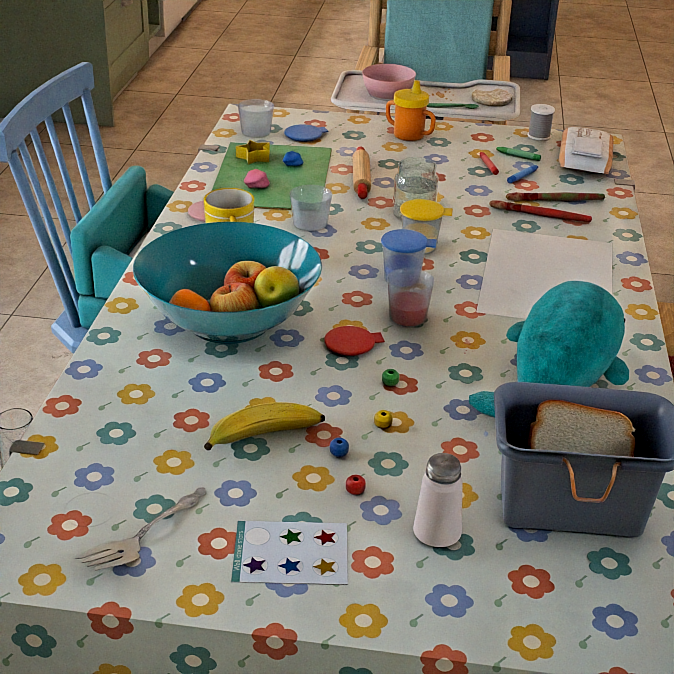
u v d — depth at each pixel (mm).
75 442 1436
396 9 2827
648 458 1216
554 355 1488
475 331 1693
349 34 5377
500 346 1659
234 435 1422
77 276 2133
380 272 1841
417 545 1291
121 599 1207
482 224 2002
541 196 2083
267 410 1450
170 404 1512
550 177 2185
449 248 1920
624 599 1228
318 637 1169
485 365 1614
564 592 1234
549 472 1260
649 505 1276
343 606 1207
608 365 1526
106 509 1329
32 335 3029
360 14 5664
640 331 1706
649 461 1227
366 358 1621
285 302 1554
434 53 2863
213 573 1244
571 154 2191
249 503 1345
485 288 1803
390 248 1758
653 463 1227
